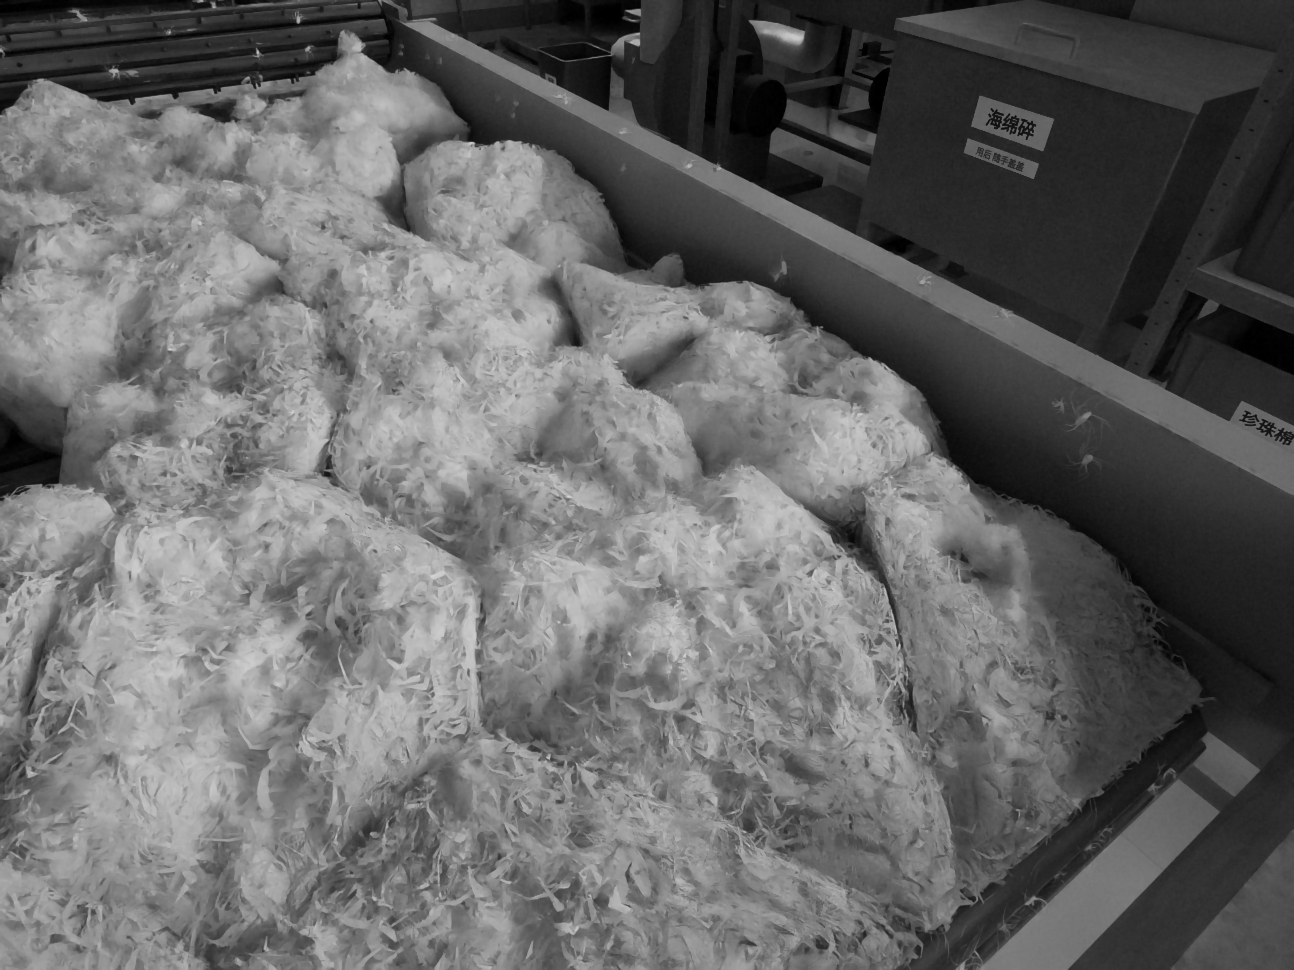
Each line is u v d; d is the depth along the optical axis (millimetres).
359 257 893
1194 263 1665
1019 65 1837
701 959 473
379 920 464
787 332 901
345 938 464
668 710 527
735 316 900
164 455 660
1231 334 1894
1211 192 1597
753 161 3170
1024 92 1849
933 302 807
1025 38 1915
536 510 654
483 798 497
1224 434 654
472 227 1081
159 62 1454
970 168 2024
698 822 511
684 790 523
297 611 564
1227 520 643
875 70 4745
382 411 696
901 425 714
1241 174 1546
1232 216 1967
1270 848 407
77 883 448
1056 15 2125
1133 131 1692
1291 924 372
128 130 1278
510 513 654
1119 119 1706
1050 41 1900
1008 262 2028
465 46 1504
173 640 514
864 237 2376
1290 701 652
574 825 497
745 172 3177
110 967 436
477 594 578
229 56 1506
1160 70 1727
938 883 542
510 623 553
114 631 505
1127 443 689
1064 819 621
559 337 885
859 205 2961
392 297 830
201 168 1153
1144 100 1655
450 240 1065
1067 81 1765
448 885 472
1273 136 1847
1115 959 444
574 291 915
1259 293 1591
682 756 529
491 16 5169
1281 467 624
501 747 512
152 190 992
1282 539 615
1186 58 1814
